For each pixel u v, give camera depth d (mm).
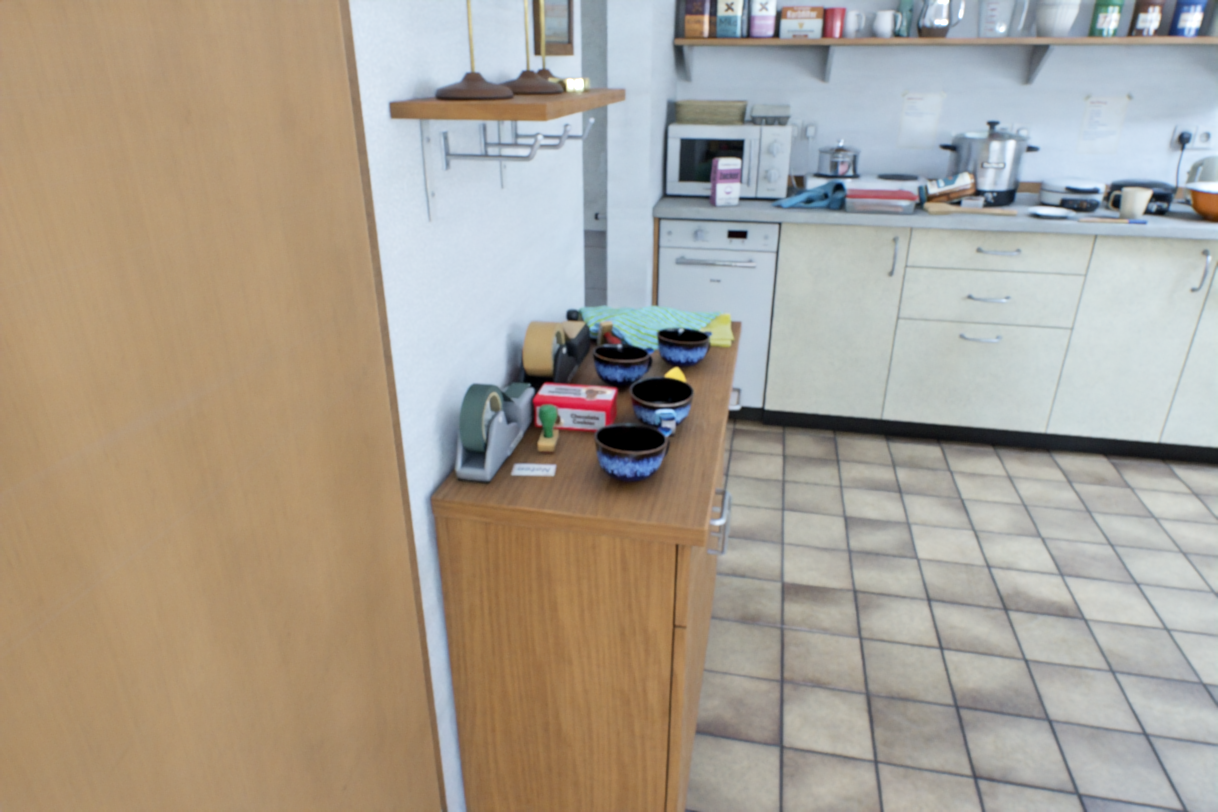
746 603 2195
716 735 1770
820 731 1778
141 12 502
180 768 598
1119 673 1946
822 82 3154
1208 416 2815
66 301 466
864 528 2544
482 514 1069
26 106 431
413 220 981
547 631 1137
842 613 2156
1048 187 2842
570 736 1215
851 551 2429
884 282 2858
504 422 1146
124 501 522
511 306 1388
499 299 1322
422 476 1074
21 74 427
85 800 512
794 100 3202
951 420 3016
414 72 950
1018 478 2847
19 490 446
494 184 1252
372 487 864
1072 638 2064
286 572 715
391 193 919
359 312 804
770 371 3086
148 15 508
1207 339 2712
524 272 1445
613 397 1273
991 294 2798
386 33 876
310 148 695
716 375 1490
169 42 527
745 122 3080
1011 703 1856
